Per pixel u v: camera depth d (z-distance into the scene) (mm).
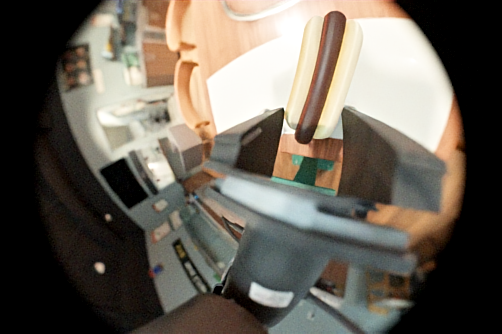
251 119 75
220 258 1358
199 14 153
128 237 1204
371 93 87
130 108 2293
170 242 1574
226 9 118
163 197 2220
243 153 56
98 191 849
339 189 63
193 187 2297
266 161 85
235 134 53
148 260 1085
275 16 97
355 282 492
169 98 2669
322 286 487
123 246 924
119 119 1799
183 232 1844
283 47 141
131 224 1452
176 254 1336
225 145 58
